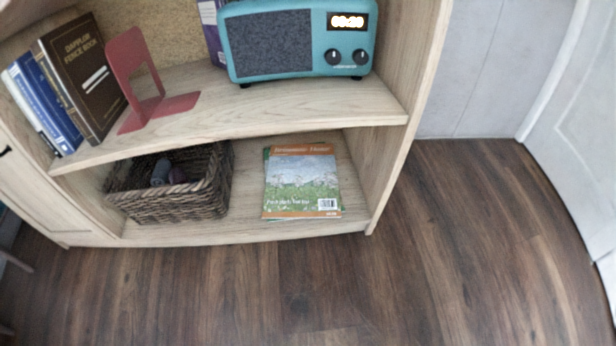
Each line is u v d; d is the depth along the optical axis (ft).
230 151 2.149
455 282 1.676
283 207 1.914
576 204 1.700
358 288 1.759
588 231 1.453
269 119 1.040
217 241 2.010
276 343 1.519
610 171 1.073
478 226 1.986
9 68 0.466
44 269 1.786
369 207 1.863
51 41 0.555
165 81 1.510
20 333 1.134
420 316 1.548
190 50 1.649
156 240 1.843
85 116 0.921
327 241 2.044
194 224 1.892
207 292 1.783
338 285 1.789
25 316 1.309
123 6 1.155
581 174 1.589
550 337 1.070
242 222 1.888
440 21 0.618
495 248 1.805
